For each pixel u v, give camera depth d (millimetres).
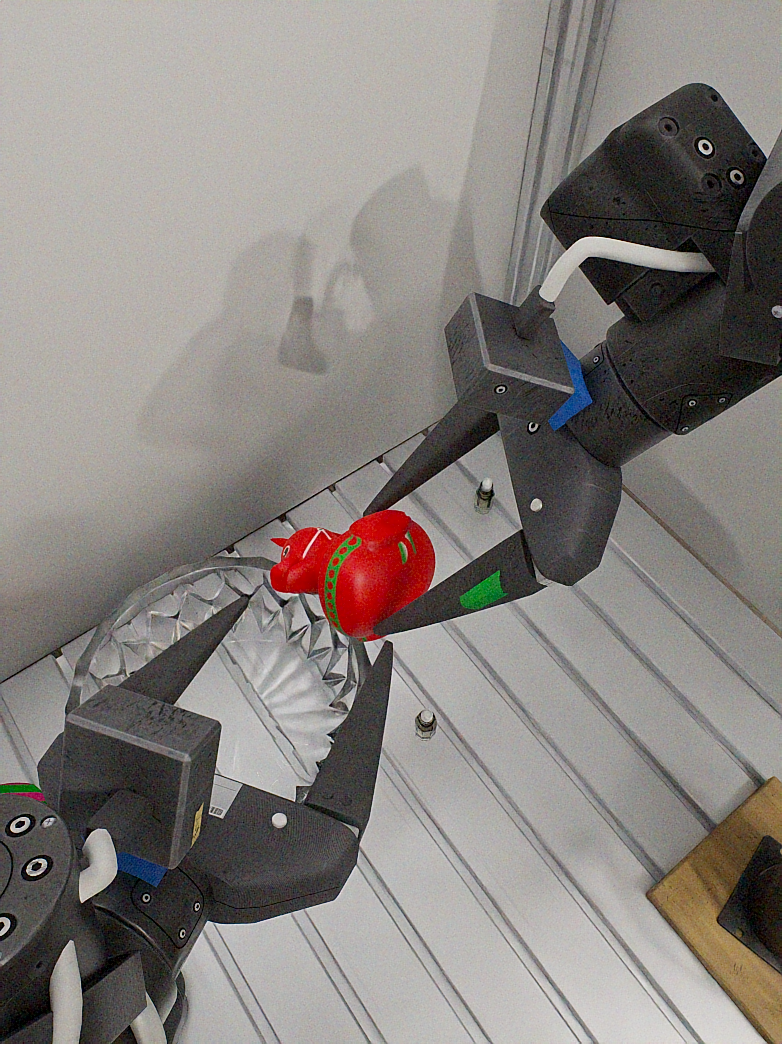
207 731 242
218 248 496
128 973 220
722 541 708
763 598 702
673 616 714
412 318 674
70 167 402
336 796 314
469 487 786
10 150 379
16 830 203
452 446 420
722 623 710
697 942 565
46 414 504
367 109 491
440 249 631
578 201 297
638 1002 558
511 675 684
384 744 652
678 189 271
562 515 333
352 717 355
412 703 671
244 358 581
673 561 743
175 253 478
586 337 716
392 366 706
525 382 299
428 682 680
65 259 436
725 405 313
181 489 644
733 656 694
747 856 595
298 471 733
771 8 437
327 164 502
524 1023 551
